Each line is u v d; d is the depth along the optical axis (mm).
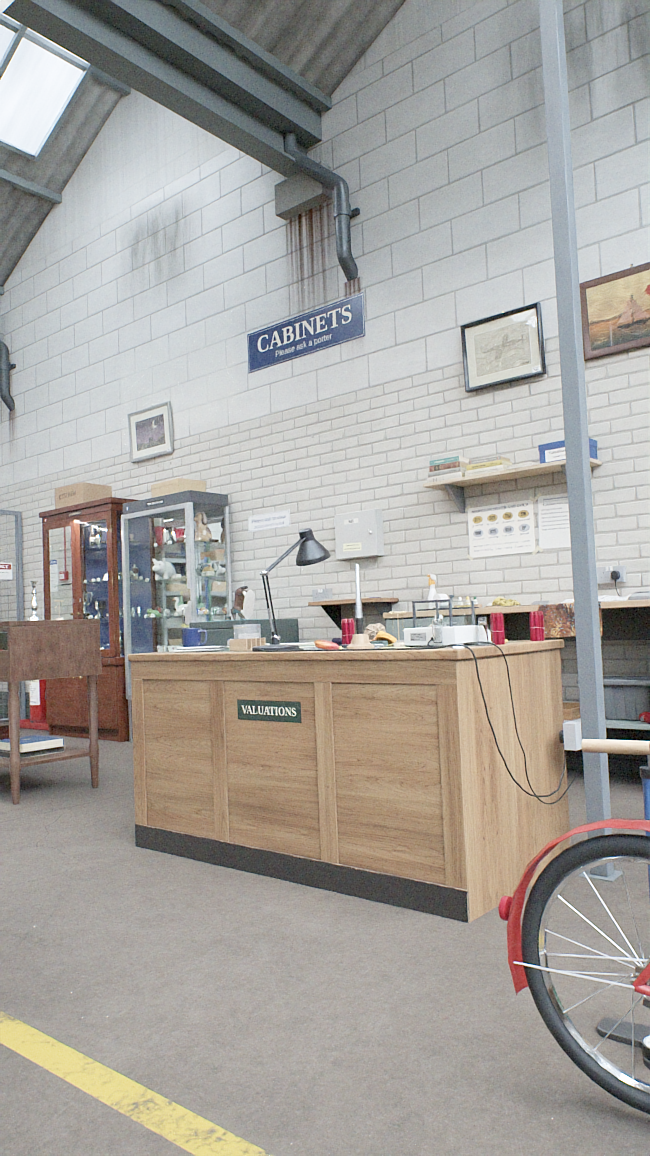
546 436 4607
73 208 7694
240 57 5128
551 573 4575
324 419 5663
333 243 5637
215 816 2945
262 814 2803
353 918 2349
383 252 5361
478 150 4916
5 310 8475
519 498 4708
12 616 8290
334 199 5489
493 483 4818
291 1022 1747
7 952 2201
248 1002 1849
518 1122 1369
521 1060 1560
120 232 7216
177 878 2798
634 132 4317
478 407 4892
